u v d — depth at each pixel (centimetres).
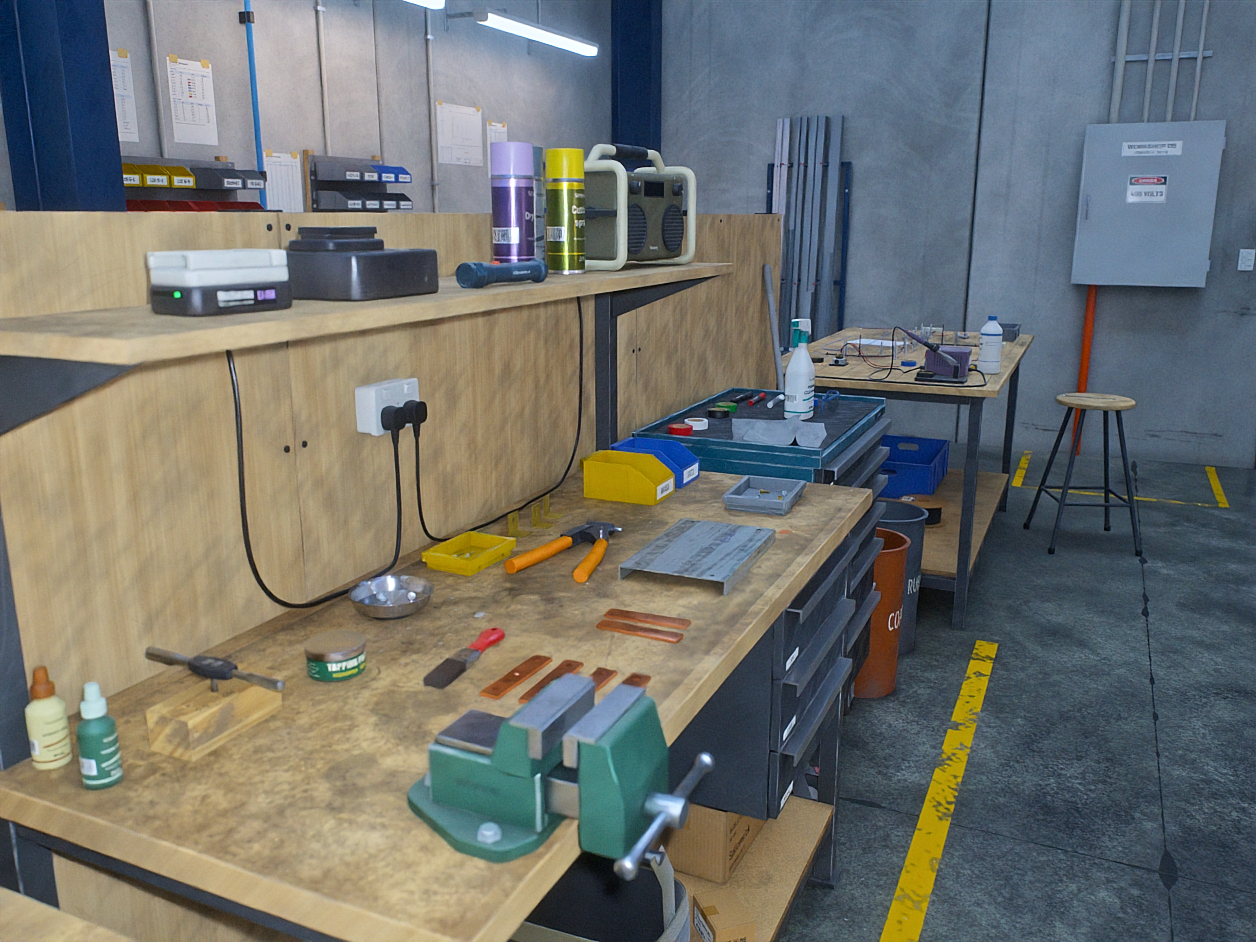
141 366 124.0
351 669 124.4
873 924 216.2
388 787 101.2
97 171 321.6
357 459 162.4
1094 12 588.8
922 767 277.7
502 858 89.1
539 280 151.1
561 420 223.5
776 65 669.0
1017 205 627.0
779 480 207.5
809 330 264.1
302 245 120.6
